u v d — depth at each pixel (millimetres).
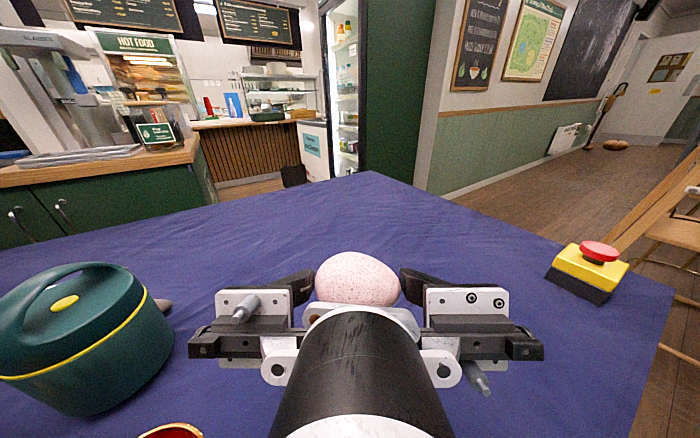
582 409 213
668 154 3718
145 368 231
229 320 112
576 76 2853
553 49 2278
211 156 2674
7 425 216
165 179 721
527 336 101
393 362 62
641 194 2291
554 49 2289
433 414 52
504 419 208
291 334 107
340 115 1893
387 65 1451
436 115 1721
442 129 1800
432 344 98
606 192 2368
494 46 1728
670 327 988
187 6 2454
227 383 243
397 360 63
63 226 634
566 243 1575
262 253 456
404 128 1760
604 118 4728
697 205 1046
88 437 206
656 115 4155
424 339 101
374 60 1387
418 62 1578
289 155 3204
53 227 624
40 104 684
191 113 2440
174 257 453
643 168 3076
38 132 688
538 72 2268
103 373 200
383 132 1658
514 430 201
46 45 540
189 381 246
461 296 111
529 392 226
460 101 1791
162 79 2326
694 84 3757
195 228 560
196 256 454
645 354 255
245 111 4402
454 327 104
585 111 3657
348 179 881
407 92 1632
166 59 2275
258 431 206
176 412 221
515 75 2056
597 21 2552
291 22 3040
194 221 596
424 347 96
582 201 2187
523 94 2308
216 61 4349
